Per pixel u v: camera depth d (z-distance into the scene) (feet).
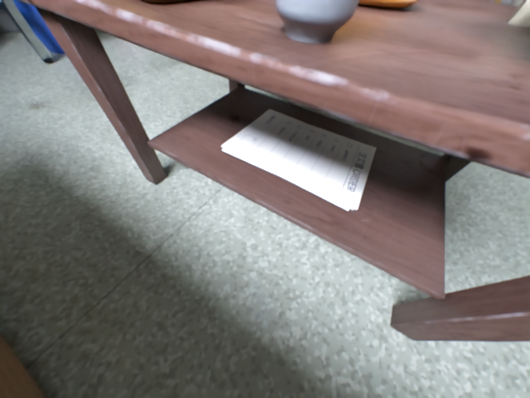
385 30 0.630
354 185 1.267
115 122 1.227
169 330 1.078
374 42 0.546
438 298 0.915
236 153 1.377
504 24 0.753
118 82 1.106
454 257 1.465
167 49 0.552
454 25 0.707
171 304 1.153
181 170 1.812
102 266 1.256
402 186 1.307
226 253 1.364
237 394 0.948
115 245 1.344
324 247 1.441
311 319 1.155
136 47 3.548
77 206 1.509
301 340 1.090
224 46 0.466
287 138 1.524
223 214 1.555
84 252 1.303
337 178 1.295
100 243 1.346
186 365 0.997
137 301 1.151
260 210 1.602
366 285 1.296
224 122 1.620
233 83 2.034
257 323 1.124
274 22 0.611
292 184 1.251
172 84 2.822
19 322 1.068
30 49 3.102
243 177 1.259
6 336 1.031
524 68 0.468
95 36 0.954
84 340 1.035
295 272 1.316
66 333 1.049
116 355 1.006
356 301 1.232
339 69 0.413
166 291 1.193
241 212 1.578
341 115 0.428
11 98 2.293
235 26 0.555
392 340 1.123
